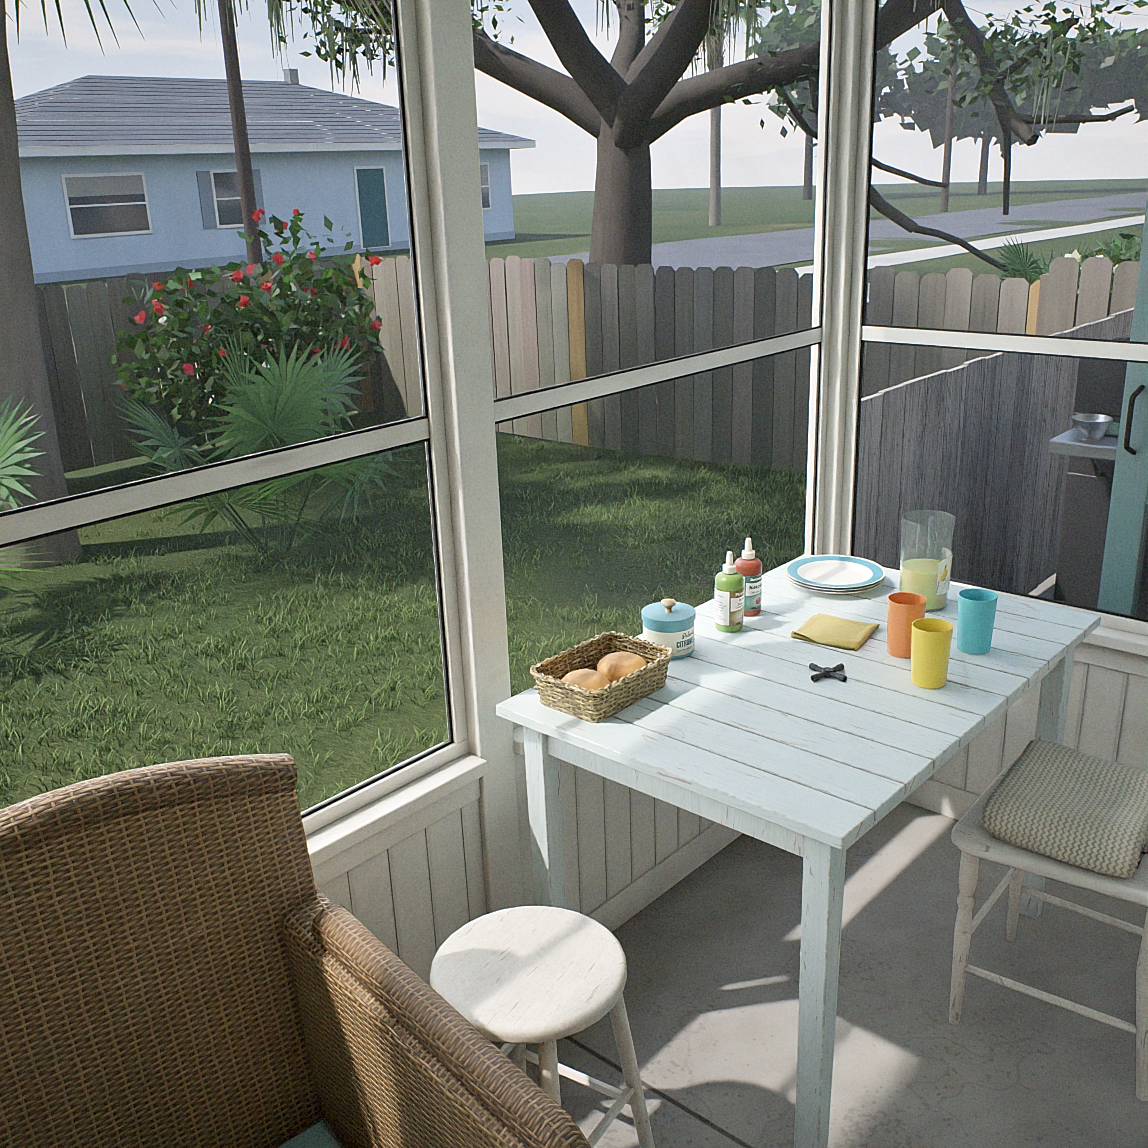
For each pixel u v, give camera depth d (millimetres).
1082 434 3245
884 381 6184
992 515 4056
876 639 2344
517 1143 1326
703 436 7097
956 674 2167
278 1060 1699
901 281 5966
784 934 2617
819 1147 1921
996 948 2540
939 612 2467
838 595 2587
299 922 1671
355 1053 1592
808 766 1856
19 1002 1439
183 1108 1603
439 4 1761
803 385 6524
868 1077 2195
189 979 1590
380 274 8741
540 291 7682
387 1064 1518
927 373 6005
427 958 2197
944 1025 2319
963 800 3016
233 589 5161
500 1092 1349
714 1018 2365
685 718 2035
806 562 2718
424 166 1843
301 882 1698
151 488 1608
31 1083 1459
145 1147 1571
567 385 2214
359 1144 1669
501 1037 1707
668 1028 2343
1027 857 2091
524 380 8016
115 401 7763
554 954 1866
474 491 2025
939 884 2775
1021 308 5585
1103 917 2399
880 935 2600
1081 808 2125
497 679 2167
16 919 1426
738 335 6728
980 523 3987
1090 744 2745
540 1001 1760
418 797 2047
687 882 2823
